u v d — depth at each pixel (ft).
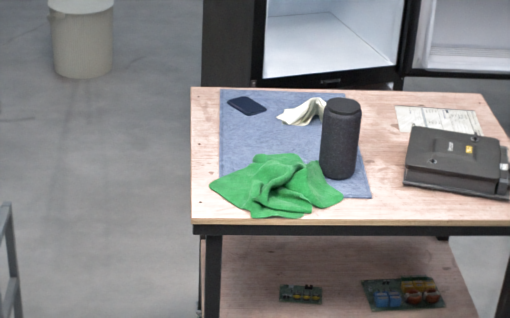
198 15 16.515
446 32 10.172
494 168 6.388
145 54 14.842
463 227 6.178
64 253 9.962
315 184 6.307
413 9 10.051
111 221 10.562
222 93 7.614
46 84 13.674
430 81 14.519
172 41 15.379
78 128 12.503
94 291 9.413
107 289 9.455
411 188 6.457
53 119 12.697
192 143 6.862
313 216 6.074
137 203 10.929
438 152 6.499
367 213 6.141
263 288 7.705
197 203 6.138
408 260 8.167
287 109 7.341
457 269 8.081
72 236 10.253
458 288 7.836
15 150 11.882
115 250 10.067
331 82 10.281
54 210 10.695
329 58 10.606
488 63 10.310
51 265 9.757
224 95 7.583
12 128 12.406
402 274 7.977
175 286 9.567
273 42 10.940
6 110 12.865
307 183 6.219
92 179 11.353
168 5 16.895
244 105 7.389
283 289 7.690
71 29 13.467
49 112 12.877
